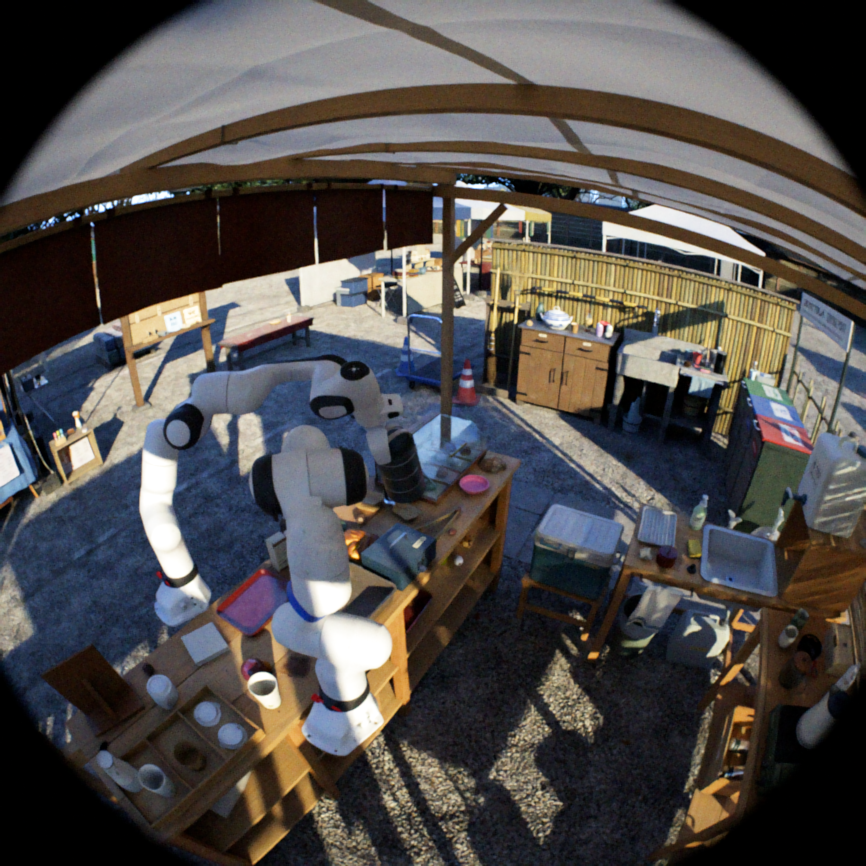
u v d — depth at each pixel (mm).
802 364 6994
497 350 5159
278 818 1125
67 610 2001
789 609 1316
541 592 2495
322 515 736
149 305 924
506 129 535
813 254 933
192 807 650
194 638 1135
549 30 173
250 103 403
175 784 693
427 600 1866
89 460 3546
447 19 176
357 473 793
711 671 1820
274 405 4749
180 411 1003
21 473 2733
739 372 3802
